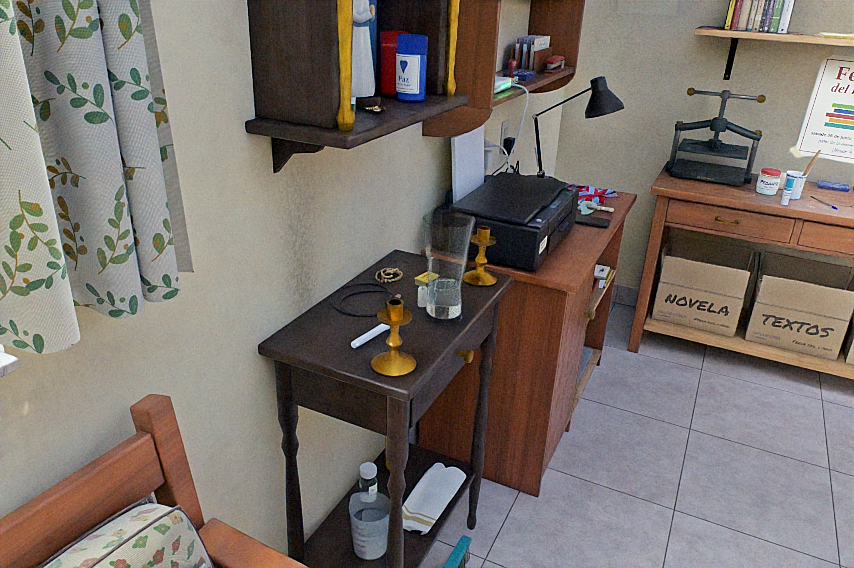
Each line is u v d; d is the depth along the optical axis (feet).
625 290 10.616
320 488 5.515
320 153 4.455
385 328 4.346
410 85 4.296
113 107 2.547
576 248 6.369
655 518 6.513
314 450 5.278
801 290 8.313
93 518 2.951
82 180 2.507
